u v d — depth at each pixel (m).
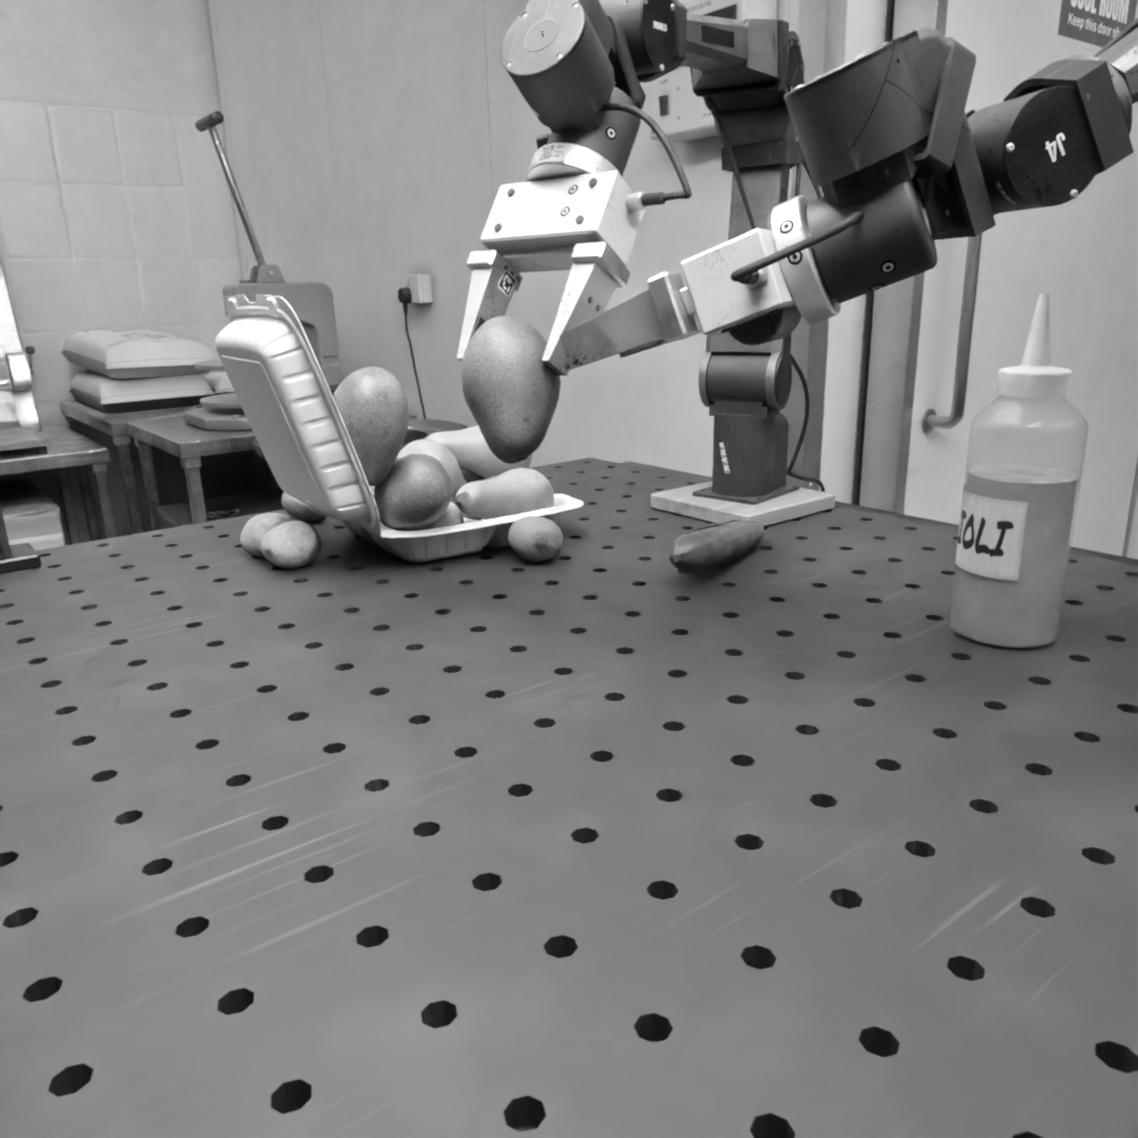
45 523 2.765
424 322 2.563
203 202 3.492
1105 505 2.233
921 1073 0.283
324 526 0.968
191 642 0.653
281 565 0.810
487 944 0.344
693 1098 0.276
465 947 0.343
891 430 1.640
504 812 0.430
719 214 1.652
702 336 1.744
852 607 0.686
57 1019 0.314
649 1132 0.266
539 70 0.551
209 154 3.468
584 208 0.580
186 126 3.399
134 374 2.933
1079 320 1.942
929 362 1.634
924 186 0.457
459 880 0.382
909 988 0.317
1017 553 0.578
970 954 0.332
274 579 0.792
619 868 0.386
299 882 0.383
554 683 0.569
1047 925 0.346
